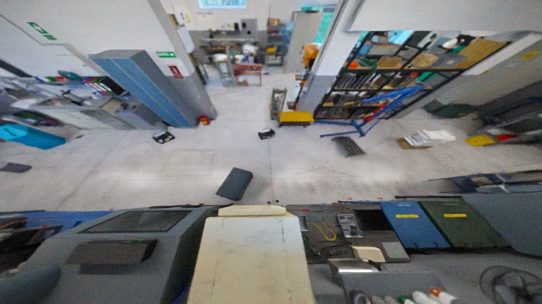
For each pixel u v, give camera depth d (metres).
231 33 4.975
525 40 1.750
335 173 2.412
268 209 0.761
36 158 2.620
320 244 1.104
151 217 1.268
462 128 3.221
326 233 1.155
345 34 1.662
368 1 1.307
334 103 2.944
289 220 0.683
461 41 3.666
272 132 2.849
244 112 3.640
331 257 1.050
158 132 3.113
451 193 2.174
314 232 1.160
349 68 2.091
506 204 1.168
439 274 0.877
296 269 0.562
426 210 1.323
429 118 3.477
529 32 1.683
